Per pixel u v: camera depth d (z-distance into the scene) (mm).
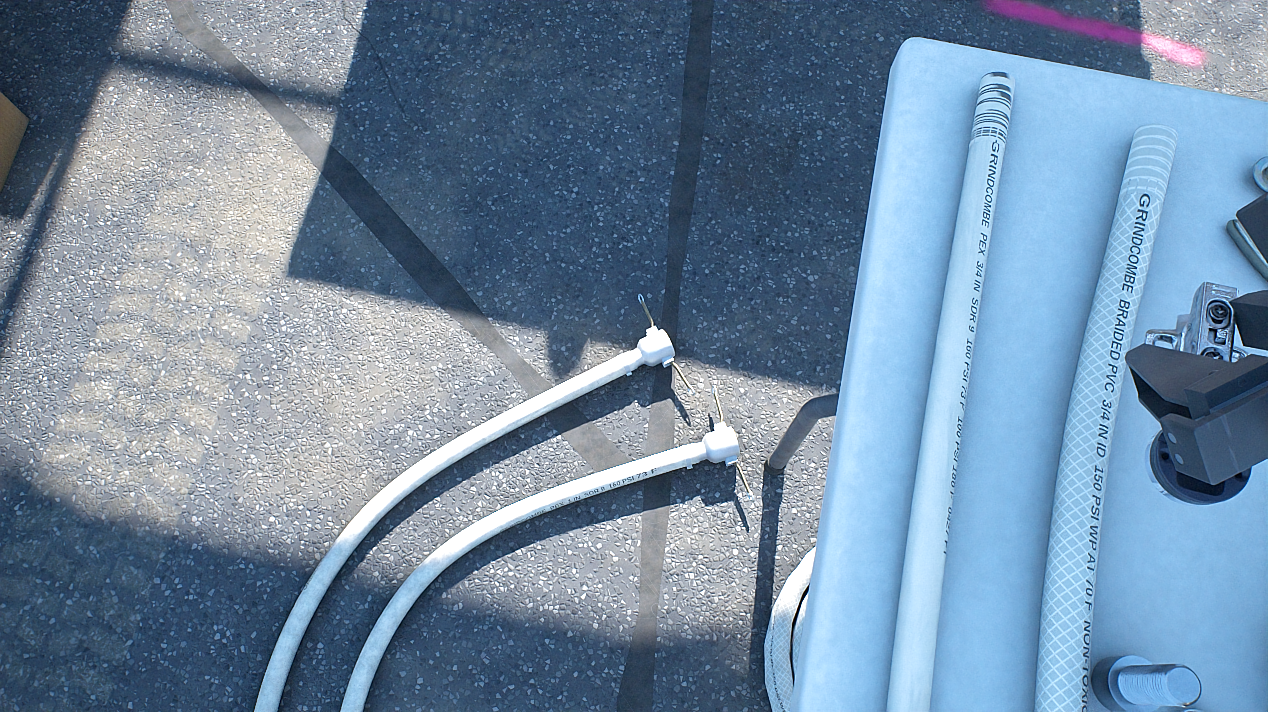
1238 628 540
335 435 1394
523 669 1289
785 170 1543
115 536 1344
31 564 1330
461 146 1554
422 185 1530
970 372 589
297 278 1476
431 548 1341
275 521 1352
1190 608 543
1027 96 655
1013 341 596
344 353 1436
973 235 595
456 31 1628
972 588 546
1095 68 1612
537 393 1416
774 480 1376
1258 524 559
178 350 1436
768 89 1594
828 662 532
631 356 1399
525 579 1328
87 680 1281
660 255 1492
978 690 528
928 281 609
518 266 1485
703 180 1537
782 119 1575
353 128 1564
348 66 1604
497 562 1335
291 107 1577
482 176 1536
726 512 1360
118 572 1328
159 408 1406
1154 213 598
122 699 1273
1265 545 555
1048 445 574
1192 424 383
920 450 560
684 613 1314
